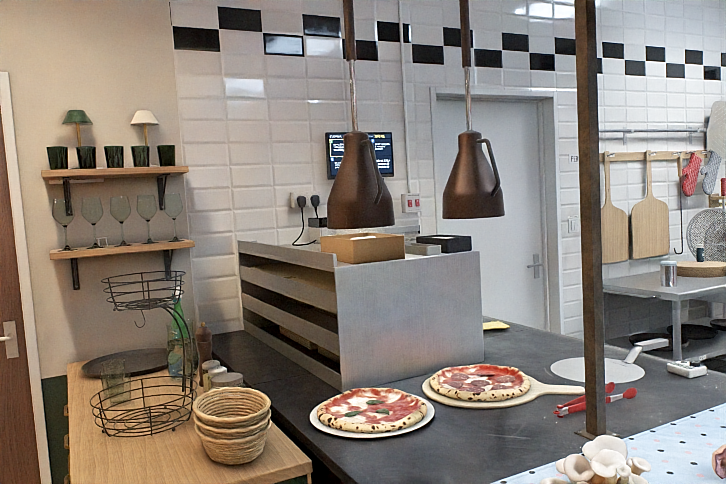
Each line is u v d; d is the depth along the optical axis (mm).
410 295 1830
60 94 2320
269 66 2696
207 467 1343
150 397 1867
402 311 1820
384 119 2979
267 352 2261
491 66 3268
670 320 4065
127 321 2471
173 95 2512
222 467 1339
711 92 4151
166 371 2153
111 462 1401
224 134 2618
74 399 1892
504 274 3518
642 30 3803
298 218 2795
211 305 2627
